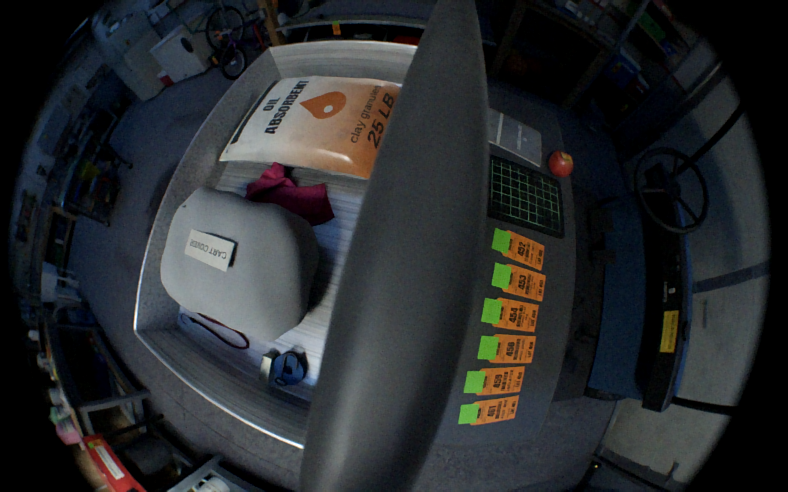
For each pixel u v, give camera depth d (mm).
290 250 369
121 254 1060
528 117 532
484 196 123
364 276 103
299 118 503
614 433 658
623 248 688
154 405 773
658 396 223
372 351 92
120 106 1558
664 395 198
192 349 421
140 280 331
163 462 410
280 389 452
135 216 1148
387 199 111
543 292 412
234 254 317
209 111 1394
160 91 1651
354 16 1106
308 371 470
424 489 772
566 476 691
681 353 212
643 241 564
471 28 169
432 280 99
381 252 104
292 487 742
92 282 955
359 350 93
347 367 92
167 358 306
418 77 137
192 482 369
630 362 477
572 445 783
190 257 309
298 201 535
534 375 369
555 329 392
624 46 617
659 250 459
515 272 421
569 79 1439
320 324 499
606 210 736
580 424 827
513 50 1310
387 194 112
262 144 499
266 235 345
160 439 552
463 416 351
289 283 371
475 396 363
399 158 117
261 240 338
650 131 828
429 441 89
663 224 312
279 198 528
